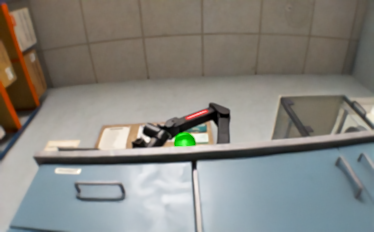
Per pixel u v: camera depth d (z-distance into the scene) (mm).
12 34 1569
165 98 2175
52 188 569
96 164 655
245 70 2561
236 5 2136
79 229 472
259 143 686
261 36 2338
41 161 653
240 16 2204
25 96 1959
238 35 2322
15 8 1896
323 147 698
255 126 1790
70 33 2149
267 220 497
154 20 2173
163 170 638
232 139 1669
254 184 589
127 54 2356
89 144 1640
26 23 1806
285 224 483
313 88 2317
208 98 2159
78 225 481
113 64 2406
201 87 2344
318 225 470
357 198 517
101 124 1850
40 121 1902
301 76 2565
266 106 2029
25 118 1951
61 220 487
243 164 651
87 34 2182
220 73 2565
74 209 519
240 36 2329
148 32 2241
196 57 2438
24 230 450
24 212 493
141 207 536
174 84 2413
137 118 1912
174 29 2244
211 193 570
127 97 2212
